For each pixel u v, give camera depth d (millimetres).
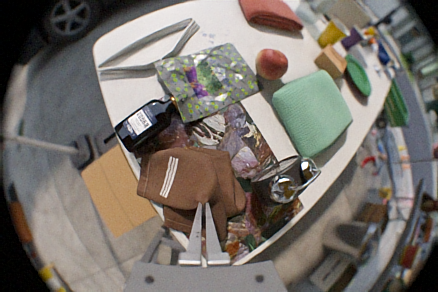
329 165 349
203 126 296
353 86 411
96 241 733
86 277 614
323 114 308
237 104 318
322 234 1114
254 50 356
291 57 381
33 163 643
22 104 627
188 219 249
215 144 295
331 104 318
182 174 256
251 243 278
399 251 454
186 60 304
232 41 348
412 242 461
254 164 305
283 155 323
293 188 166
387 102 1251
